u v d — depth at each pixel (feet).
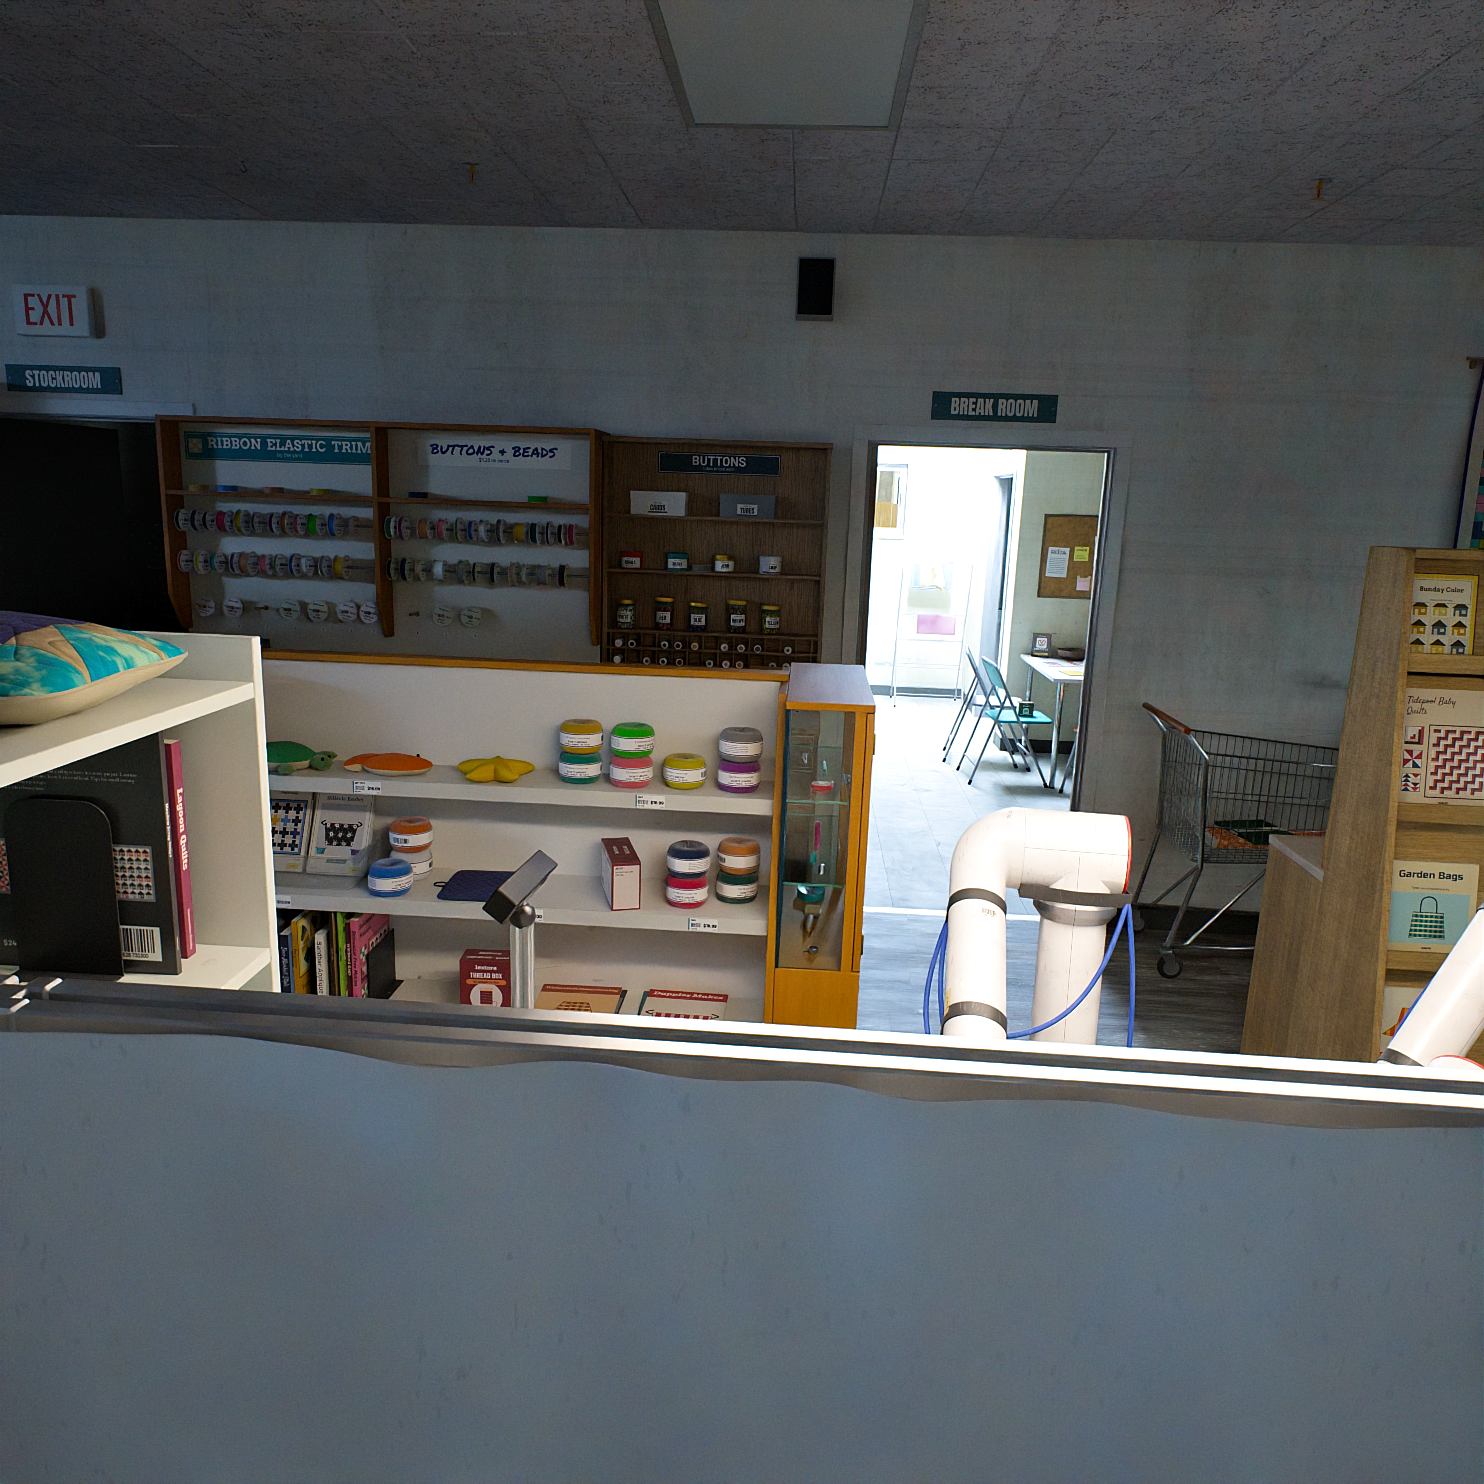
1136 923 15.599
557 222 14.125
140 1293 1.365
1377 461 14.334
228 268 14.730
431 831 9.153
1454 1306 1.240
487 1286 1.304
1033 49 8.255
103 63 9.191
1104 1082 1.262
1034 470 25.636
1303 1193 1.195
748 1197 1.266
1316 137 9.960
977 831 5.048
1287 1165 1.191
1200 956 14.951
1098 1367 1.282
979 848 4.979
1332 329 14.036
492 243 14.454
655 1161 1.267
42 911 3.945
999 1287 1.265
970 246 14.098
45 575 17.146
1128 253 13.998
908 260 14.179
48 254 14.839
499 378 14.810
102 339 15.031
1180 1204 1.217
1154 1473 1.288
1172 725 13.857
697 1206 1.268
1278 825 15.423
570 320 14.596
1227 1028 12.887
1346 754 8.824
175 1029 1.329
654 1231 1.287
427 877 9.232
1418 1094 1.259
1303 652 14.904
